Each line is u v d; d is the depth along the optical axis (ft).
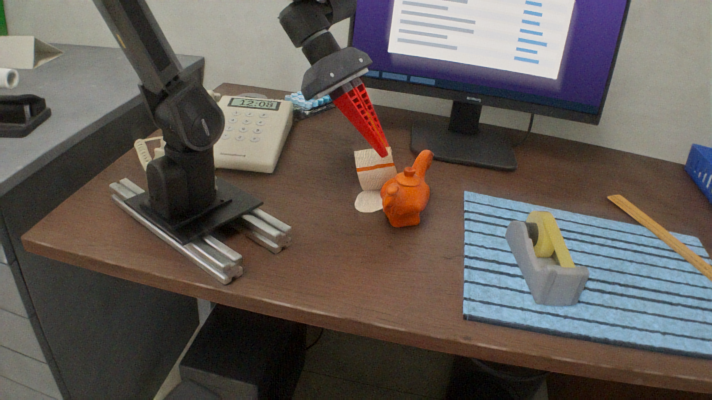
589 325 1.884
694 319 1.949
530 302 1.980
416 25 2.847
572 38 2.742
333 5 2.212
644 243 2.446
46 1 3.863
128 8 1.517
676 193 3.041
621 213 2.723
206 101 1.860
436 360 4.814
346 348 4.849
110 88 3.112
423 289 2.015
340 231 2.311
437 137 3.265
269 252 2.126
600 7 2.634
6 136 2.393
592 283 2.120
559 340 1.821
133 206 2.107
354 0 2.295
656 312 1.977
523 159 3.208
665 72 3.217
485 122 3.707
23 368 2.716
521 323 1.870
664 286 2.140
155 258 2.010
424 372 4.671
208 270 1.950
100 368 3.181
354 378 4.539
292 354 3.888
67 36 4.005
